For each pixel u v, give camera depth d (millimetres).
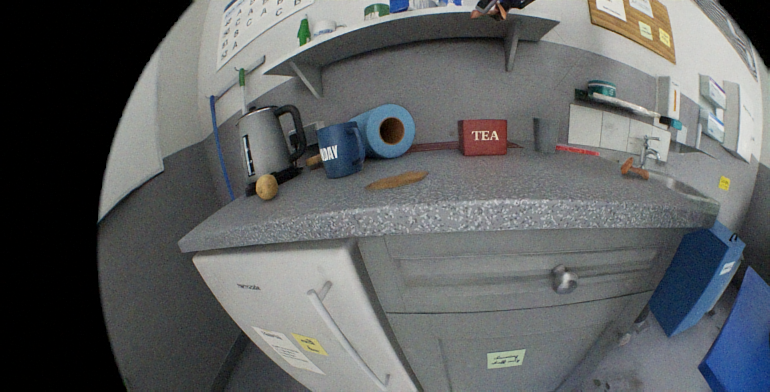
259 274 256
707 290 564
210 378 498
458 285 277
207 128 497
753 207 564
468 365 402
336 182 303
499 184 222
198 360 458
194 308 530
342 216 190
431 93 589
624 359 781
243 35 275
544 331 331
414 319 309
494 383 469
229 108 485
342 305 282
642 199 188
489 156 380
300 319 316
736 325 60
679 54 307
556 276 249
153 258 271
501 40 474
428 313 302
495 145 380
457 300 283
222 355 655
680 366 613
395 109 389
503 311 297
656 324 890
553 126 391
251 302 305
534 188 208
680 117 501
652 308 968
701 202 368
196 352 463
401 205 187
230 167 658
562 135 652
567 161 350
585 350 400
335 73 518
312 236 203
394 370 405
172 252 410
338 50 410
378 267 252
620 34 364
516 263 252
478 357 380
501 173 263
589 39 420
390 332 361
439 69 541
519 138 671
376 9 318
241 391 611
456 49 500
